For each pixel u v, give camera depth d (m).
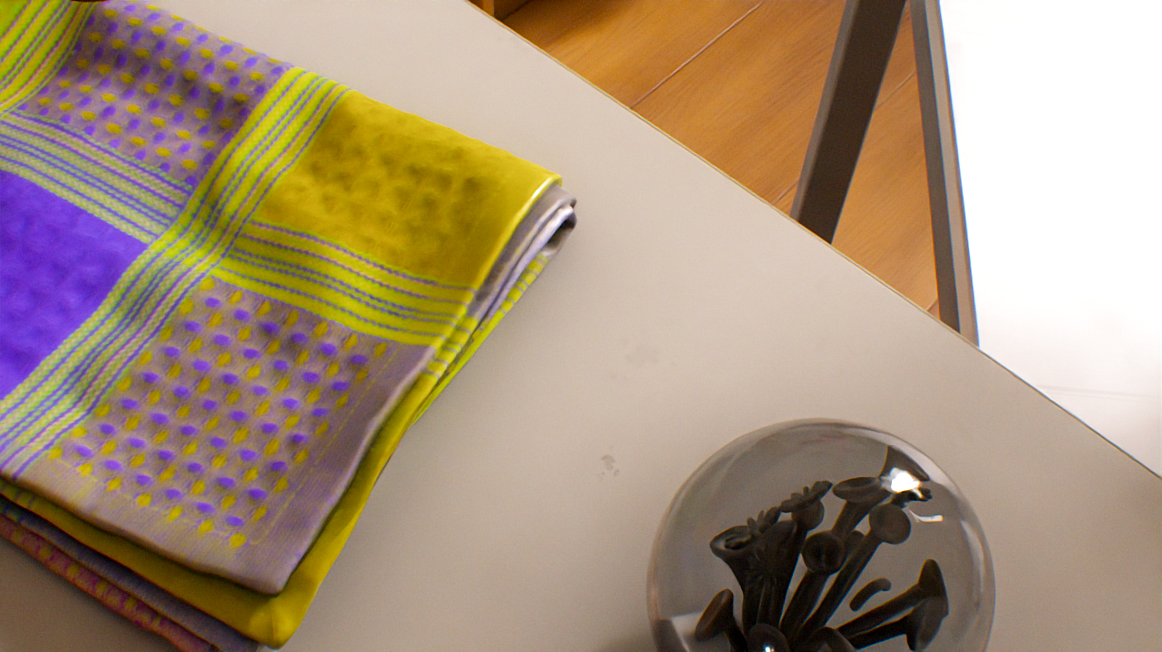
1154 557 0.363
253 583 0.323
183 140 0.418
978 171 0.511
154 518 0.336
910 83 1.493
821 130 0.842
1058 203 0.504
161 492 0.343
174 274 0.388
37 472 0.342
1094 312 0.476
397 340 0.370
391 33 0.463
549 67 0.457
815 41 1.524
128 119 0.420
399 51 0.459
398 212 0.398
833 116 0.830
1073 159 0.517
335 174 0.408
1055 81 0.541
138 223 0.400
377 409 0.351
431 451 0.373
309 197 0.402
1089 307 0.477
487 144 0.416
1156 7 0.571
